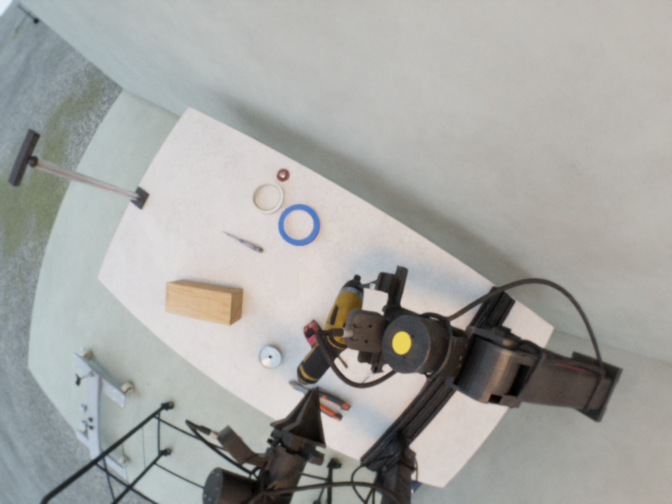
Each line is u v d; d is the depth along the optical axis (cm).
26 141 28.0
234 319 66.4
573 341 98.0
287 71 49.2
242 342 71.5
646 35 6.4
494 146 36.8
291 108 66.4
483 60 23.8
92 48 84.7
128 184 155.5
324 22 31.0
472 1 17.3
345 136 66.3
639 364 53.2
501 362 22.2
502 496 75.0
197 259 73.1
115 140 158.1
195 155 75.0
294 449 29.6
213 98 89.0
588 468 47.5
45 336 150.2
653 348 43.4
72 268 153.0
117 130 158.6
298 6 29.5
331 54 37.8
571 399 21.5
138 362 148.1
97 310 150.7
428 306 71.2
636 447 33.0
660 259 23.6
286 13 31.9
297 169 74.1
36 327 150.8
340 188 73.5
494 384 22.0
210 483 23.1
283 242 73.0
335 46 35.4
